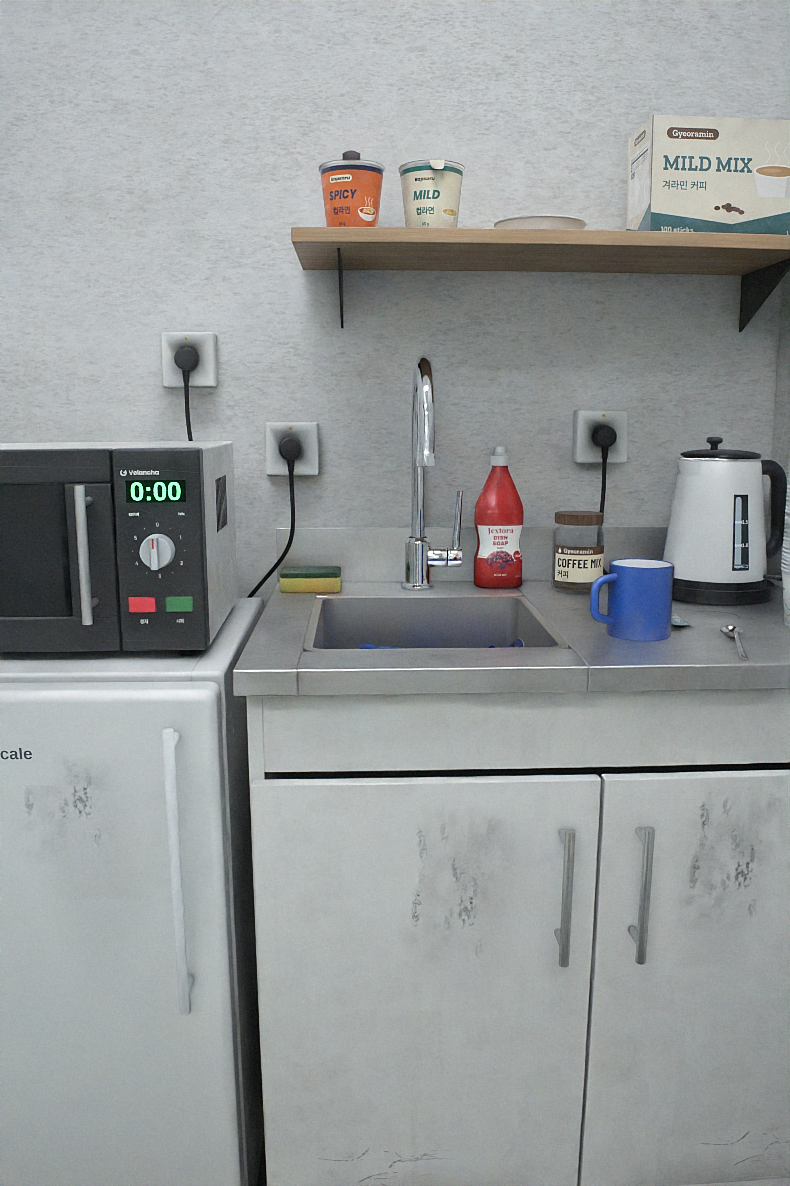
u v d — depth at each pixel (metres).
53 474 1.062
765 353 1.493
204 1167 1.114
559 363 1.484
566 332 1.475
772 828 1.065
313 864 1.052
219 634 1.245
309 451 1.461
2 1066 1.077
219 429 1.484
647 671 1.012
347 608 1.403
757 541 1.340
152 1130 1.101
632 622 1.120
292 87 1.390
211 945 1.056
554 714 1.049
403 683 1.004
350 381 1.478
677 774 1.058
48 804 1.016
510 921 1.075
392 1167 1.135
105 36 1.365
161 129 1.394
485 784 1.041
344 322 1.460
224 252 1.433
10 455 1.055
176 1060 1.083
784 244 1.230
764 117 1.422
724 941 1.091
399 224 1.435
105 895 1.039
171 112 1.390
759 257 1.296
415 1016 1.094
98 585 1.089
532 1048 1.109
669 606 1.126
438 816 1.046
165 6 1.360
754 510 1.333
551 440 1.507
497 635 1.420
